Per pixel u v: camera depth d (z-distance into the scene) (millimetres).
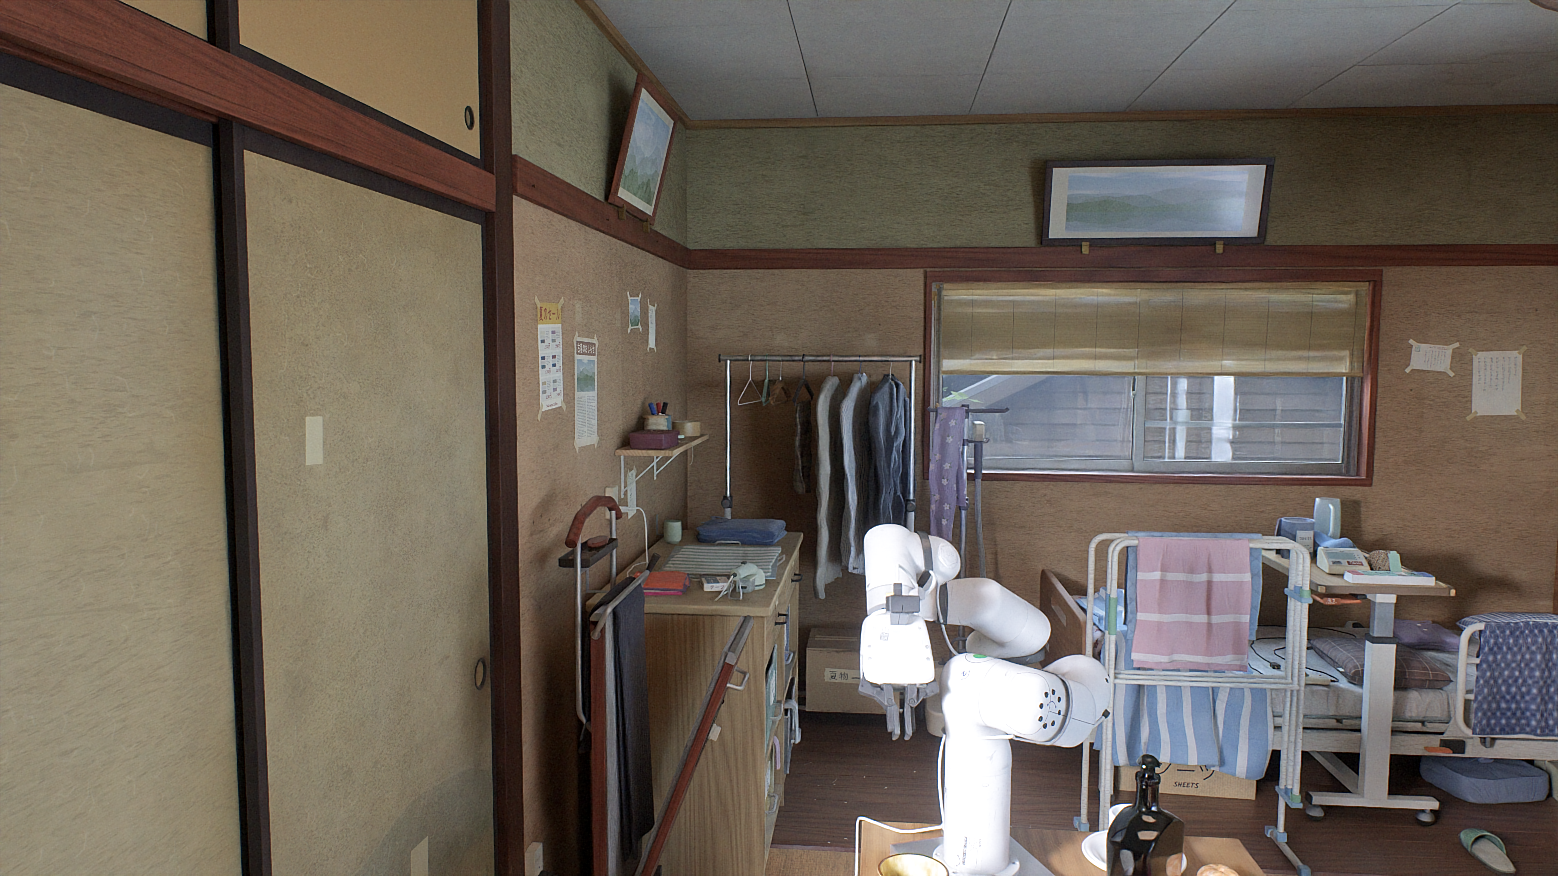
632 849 2492
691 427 3683
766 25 3014
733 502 4378
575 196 2661
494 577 2205
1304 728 3787
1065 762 3708
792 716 3550
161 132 1227
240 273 1323
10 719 1021
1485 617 3840
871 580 1516
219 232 1335
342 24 1567
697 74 3549
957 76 3561
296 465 1458
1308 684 3365
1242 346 4133
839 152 4214
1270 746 3296
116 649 1163
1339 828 3195
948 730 1482
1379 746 3176
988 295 4296
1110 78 3579
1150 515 4204
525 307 2360
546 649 2539
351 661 1617
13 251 1018
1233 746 3308
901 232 4214
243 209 1328
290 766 1451
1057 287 4176
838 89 3743
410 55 1794
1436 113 3945
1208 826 3207
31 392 1042
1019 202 4156
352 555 1617
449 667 1989
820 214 4242
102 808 1144
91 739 1127
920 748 3836
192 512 1290
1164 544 2932
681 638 2749
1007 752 1475
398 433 1767
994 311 4218
